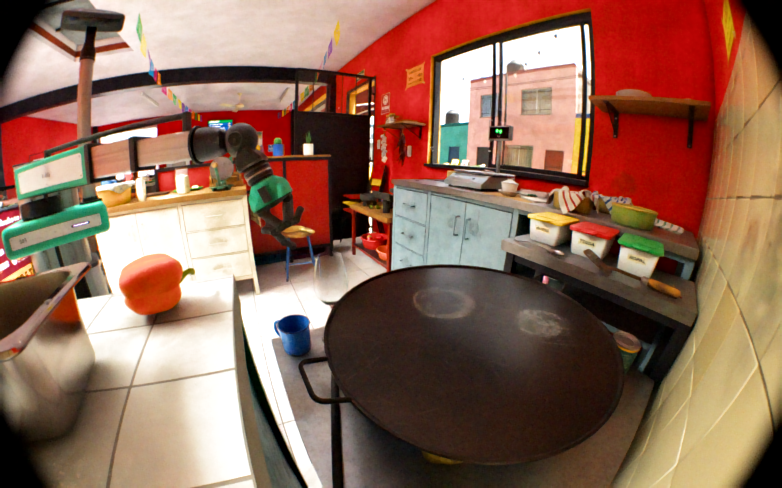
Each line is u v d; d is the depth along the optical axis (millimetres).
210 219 1612
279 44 2707
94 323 203
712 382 156
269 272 2379
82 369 118
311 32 2487
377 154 3209
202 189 1812
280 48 2837
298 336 548
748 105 172
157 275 230
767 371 63
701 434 119
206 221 1599
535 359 374
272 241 2481
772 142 105
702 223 655
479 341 428
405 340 432
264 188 458
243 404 175
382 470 319
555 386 313
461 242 1458
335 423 384
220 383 179
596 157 1145
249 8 1746
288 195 499
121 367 161
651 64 737
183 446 116
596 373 323
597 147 1126
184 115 404
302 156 2384
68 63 1252
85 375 120
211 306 290
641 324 758
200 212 1559
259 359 1280
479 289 618
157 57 2153
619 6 739
